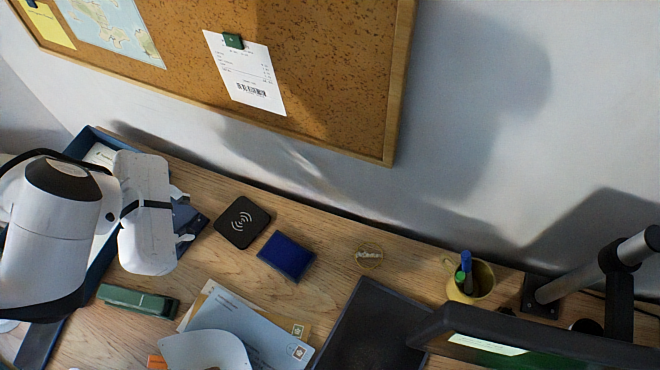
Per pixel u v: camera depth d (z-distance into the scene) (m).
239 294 0.624
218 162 0.753
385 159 0.514
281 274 0.659
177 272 0.622
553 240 0.631
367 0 0.314
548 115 0.390
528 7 0.295
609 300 0.442
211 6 0.364
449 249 0.793
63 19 0.452
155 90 0.536
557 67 0.336
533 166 0.471
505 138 0.440
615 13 0.277
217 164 0.764
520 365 0.382
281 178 0.722
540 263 0.733
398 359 0.601
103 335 0.528
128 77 0.532
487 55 0.347
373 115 0.447
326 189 0.703
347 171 0.617
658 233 0.414
